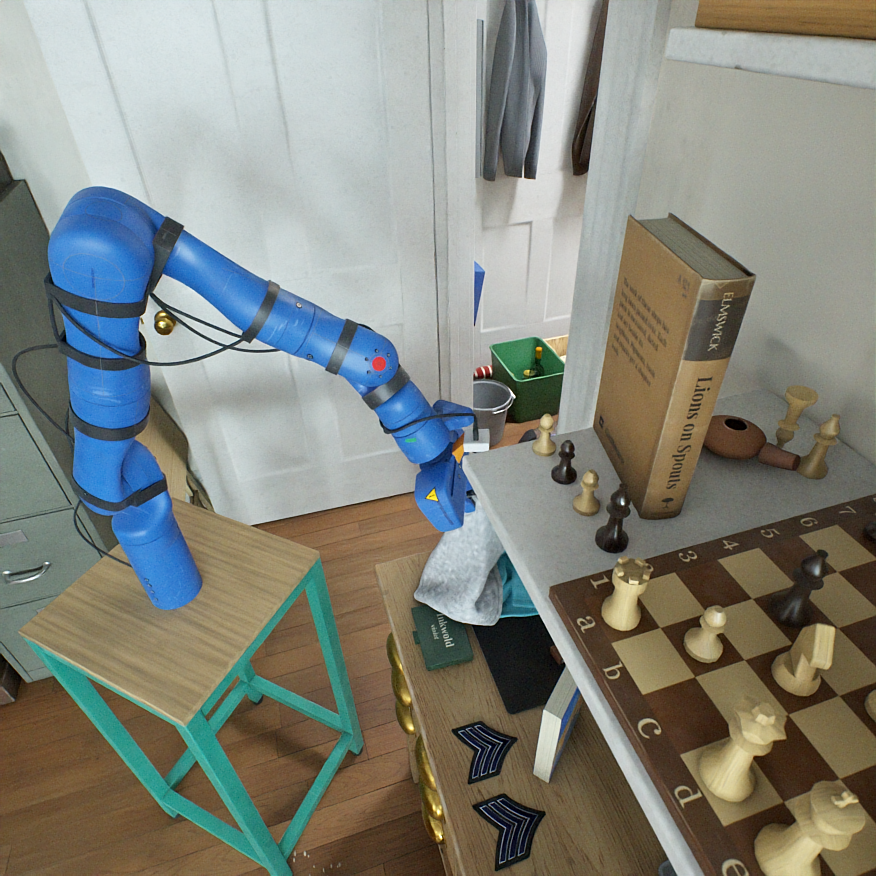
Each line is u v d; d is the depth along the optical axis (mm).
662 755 355
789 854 296
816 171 574
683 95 722
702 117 700
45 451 1408
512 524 529
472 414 807
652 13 716
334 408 2129
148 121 1475
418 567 1074
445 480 804
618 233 880
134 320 629
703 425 463
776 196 623
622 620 420
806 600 413
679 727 368
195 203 1613
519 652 927
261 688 1663
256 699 1738
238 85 1471
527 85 2270
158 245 611
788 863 297
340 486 2347
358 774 1599
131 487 872
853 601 436
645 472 509
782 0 342
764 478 565
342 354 714
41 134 1579
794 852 292
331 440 2200
